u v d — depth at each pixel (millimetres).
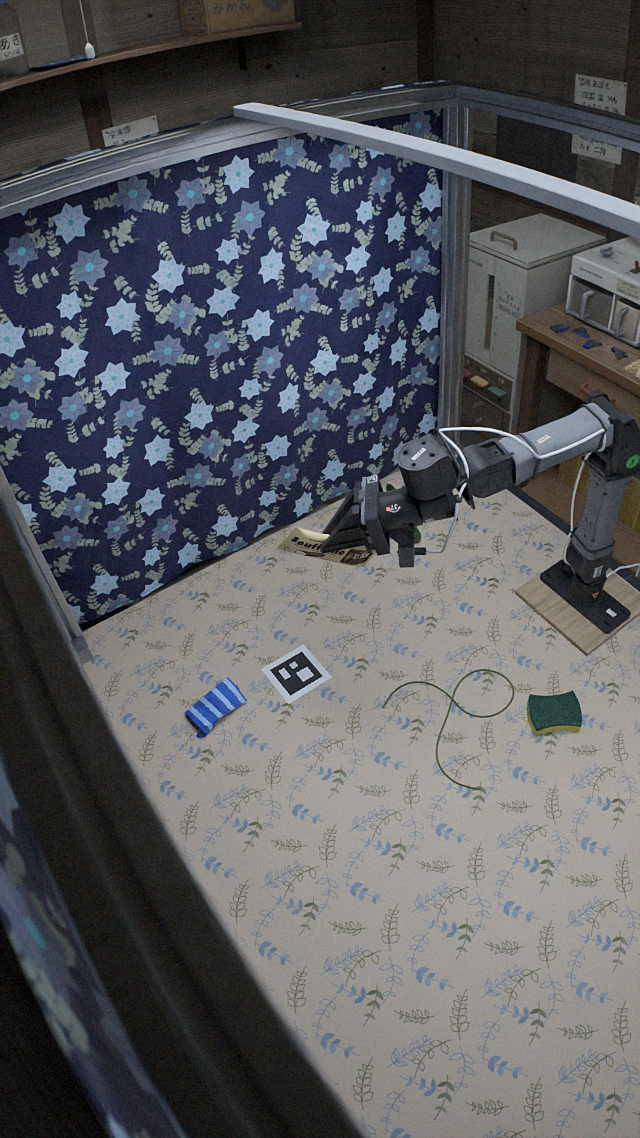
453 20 2225
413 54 2349
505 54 2143
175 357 1142
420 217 1267
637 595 1326
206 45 1922
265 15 1797
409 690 1227
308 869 1010
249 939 937
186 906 187
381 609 1360
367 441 1534
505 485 997
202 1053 164
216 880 1003
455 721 1177
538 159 2294
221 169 985
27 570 286
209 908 187
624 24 1724
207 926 182
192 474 1318
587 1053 784
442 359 1492
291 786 1111
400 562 1056
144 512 1308
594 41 1842
